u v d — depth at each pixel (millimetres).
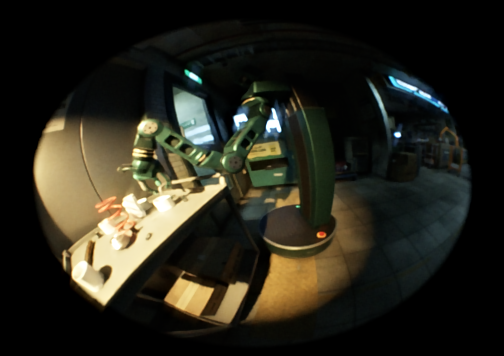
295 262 578
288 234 626
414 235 304
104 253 97
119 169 219
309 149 453
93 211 222
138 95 356
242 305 239
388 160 1200
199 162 308
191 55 387
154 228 222
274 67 919
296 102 364
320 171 469
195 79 756
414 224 388
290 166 1766
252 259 578
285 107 473
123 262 93
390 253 326
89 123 157
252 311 232
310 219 657
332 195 528
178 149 259
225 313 182
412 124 1596
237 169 372
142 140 197
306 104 354
